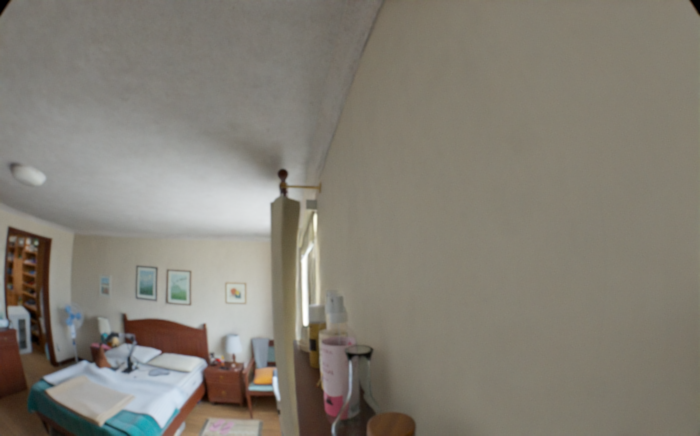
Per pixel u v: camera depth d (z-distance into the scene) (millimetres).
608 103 52
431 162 207
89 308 2079
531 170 104
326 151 882
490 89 126
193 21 315
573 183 79
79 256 2173
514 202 118
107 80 360
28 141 331
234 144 874
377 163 350
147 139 709
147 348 2156
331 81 575
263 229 2620
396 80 275
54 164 593
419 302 222
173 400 1363
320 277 1018
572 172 79
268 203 1686
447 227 184
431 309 200
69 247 2062
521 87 101
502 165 125
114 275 2363
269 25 383
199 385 2038
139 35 284
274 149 950
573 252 79
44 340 1305
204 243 2884
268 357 2648
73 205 1212
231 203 1633
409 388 221
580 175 74
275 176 1227
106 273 2318
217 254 2905
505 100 115
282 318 959
